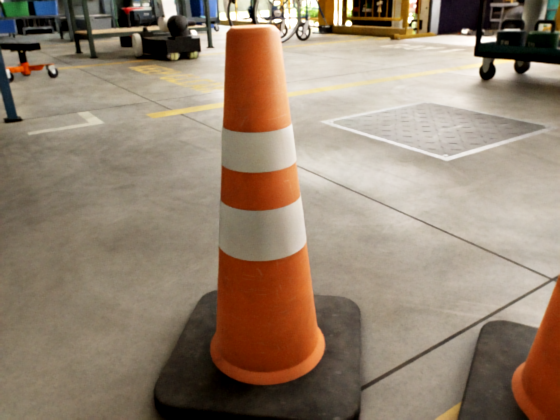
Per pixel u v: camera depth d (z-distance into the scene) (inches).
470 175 54.53
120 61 163.58
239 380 25.28
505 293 33.32
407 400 24.87
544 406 22.07
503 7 235.72
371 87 106.22
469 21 234.30
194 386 25.01
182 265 38.03
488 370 25.47
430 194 49.80
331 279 35.57
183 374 25.83
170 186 54.00
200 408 23.68
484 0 104.46
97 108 93.88
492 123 75.06
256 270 23.44
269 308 24.05
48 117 87.82
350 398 23.98
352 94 99.57
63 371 27.52
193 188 53.24
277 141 21.84
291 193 23.06
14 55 192.04
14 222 46.34
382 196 49.67
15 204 50.46
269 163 21.93
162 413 24.28
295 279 24.27
